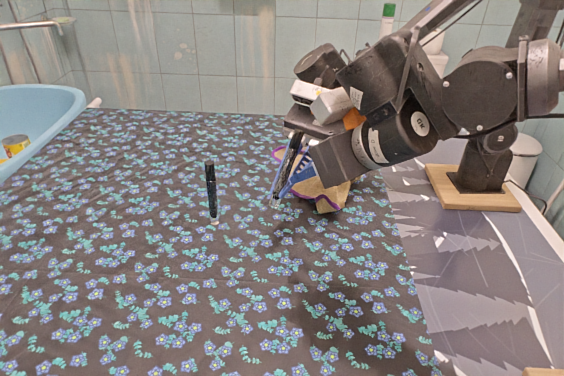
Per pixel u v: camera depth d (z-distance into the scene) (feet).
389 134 1.197
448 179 2.703
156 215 2.365
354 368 1.600
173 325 1.742
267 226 2.312
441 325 1.784
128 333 1.702
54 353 1.616
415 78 1.101
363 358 1.637
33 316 1.758
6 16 5.335
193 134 3.232
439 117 1.118
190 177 2.711
